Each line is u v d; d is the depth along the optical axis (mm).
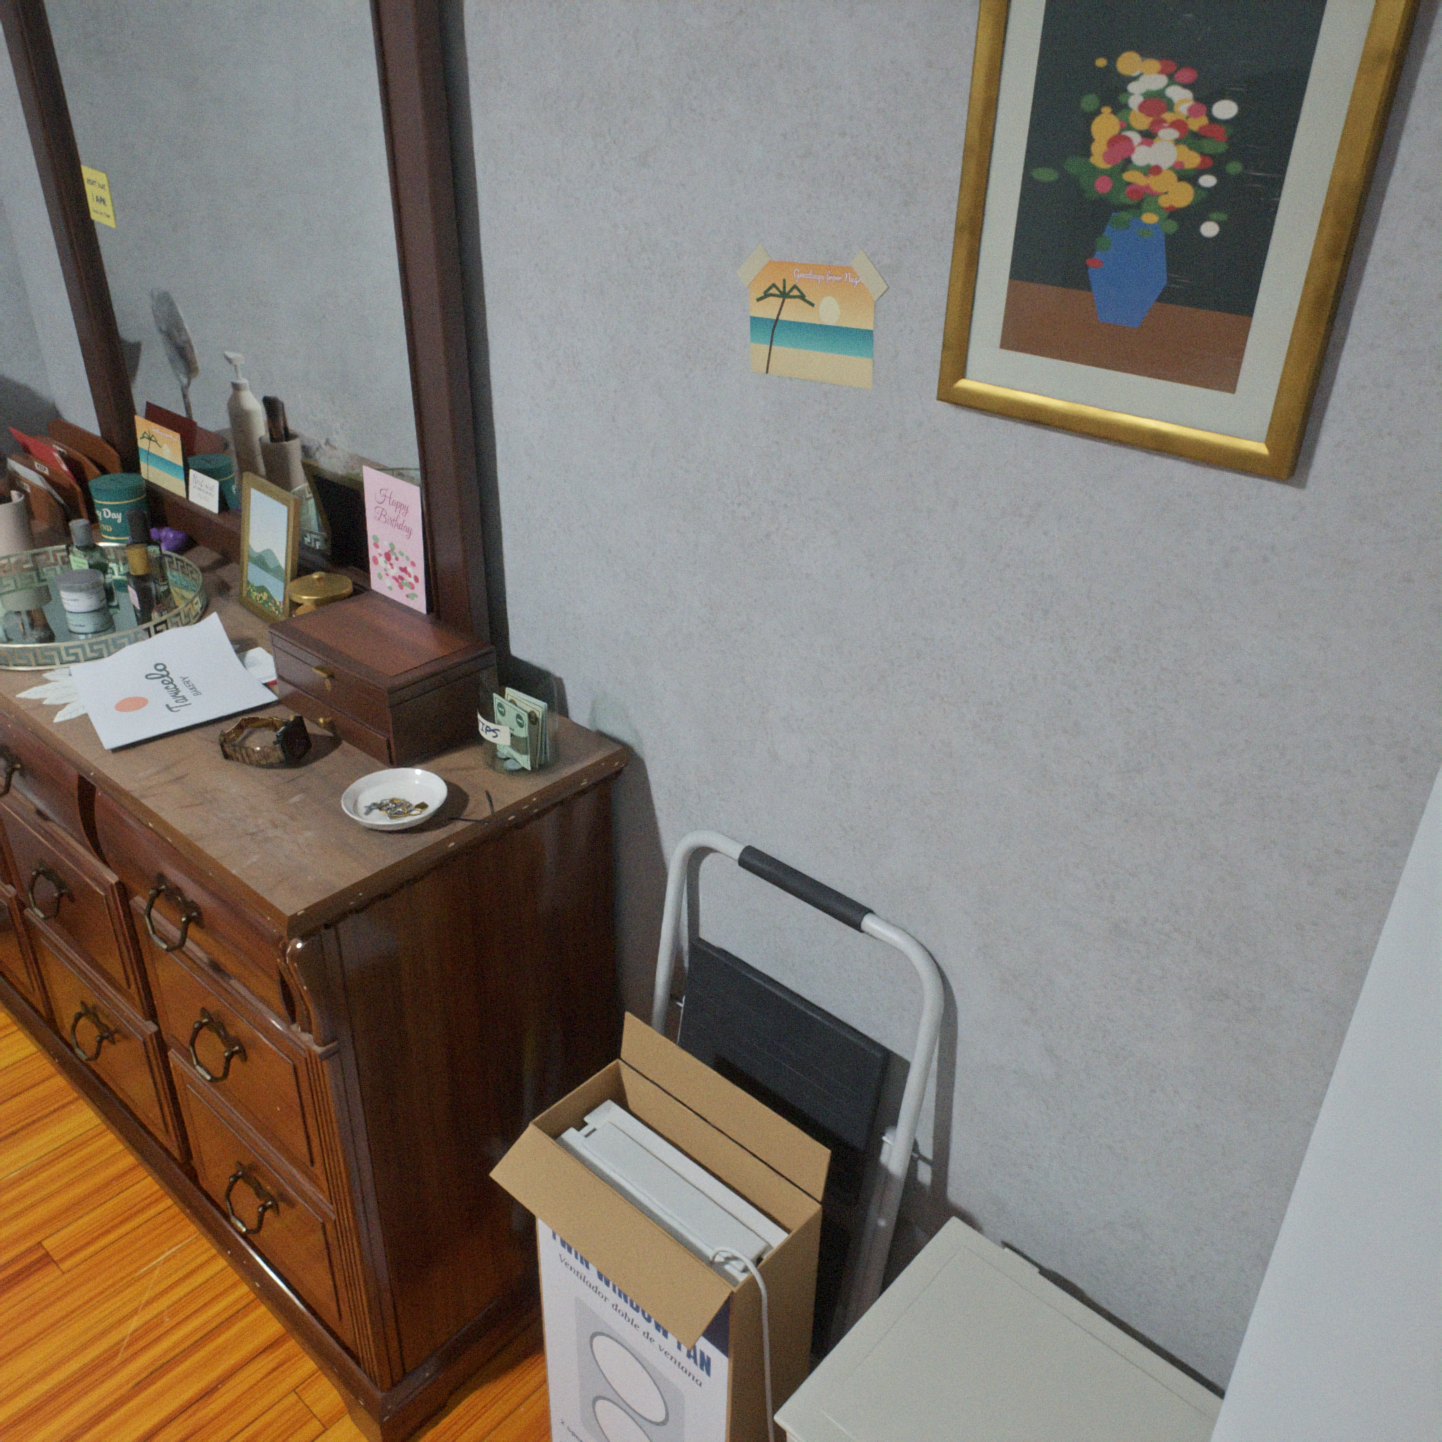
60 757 1565
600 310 1371
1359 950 1043
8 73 2095
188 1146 2012
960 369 1082
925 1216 1547
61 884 1905
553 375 1460
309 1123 1555
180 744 1563
